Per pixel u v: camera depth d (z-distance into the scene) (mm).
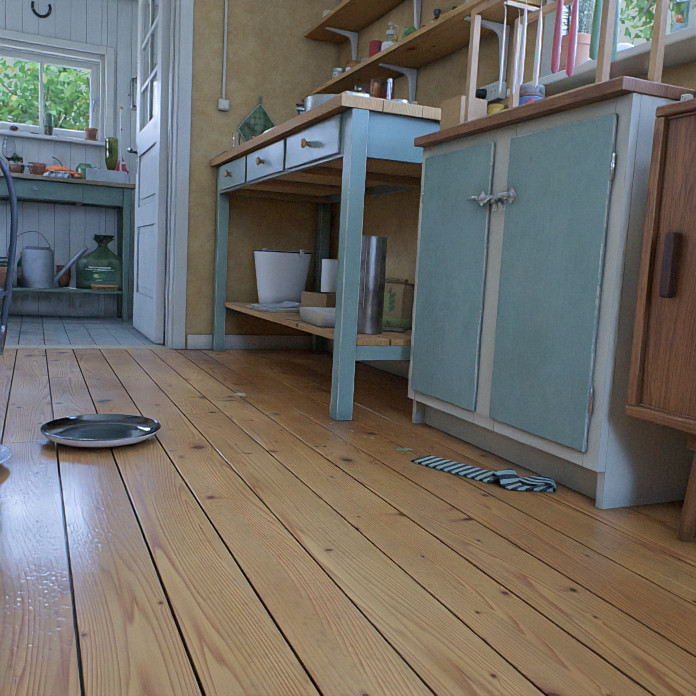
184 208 3311
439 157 1854
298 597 938
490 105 2133
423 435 1889
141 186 3995
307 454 1641
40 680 731
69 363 2786
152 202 3584
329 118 2039
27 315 4689
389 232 3022
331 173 2438
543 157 1475
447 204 1816
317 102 2784
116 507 1236
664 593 1012
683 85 1659
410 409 2229
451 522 1248
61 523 1151
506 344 1587
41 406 1998
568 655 833
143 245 3916
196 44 3256
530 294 1511
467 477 1523
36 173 4513
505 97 2282
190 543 1097
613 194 1310
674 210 1191
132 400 2159
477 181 1694
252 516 1225
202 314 3416
